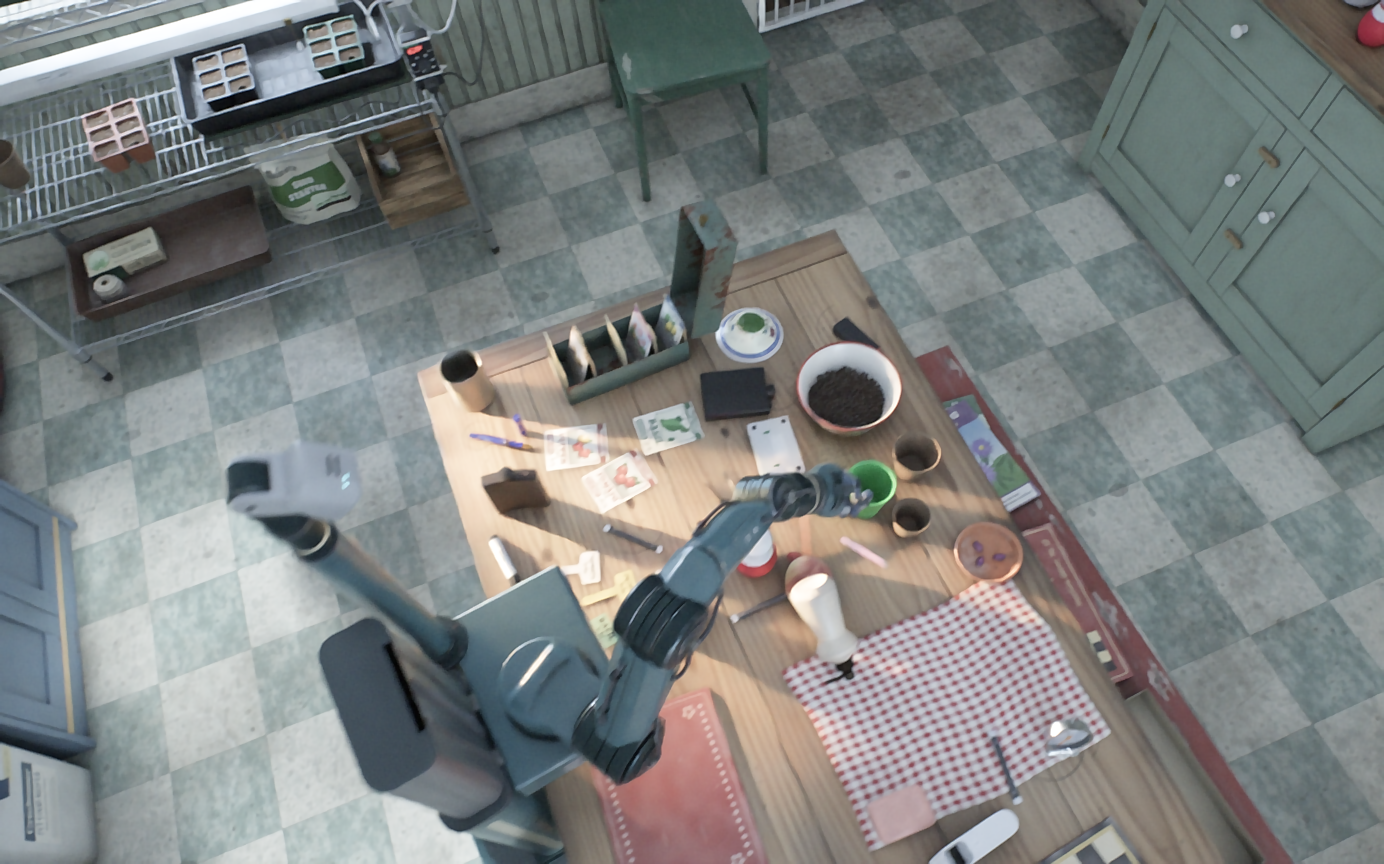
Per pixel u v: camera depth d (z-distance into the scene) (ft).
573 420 5.750
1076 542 6.283
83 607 7.896
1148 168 8.820
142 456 8.562
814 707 4.880
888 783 4.690
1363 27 6.408
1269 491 7.973
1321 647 7.340
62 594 7.664
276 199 8.832
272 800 7.107
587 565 5.293
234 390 8.861
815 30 10.891
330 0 7.284
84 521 8.274
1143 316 8.855
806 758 4.767
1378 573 7.601
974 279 9.133
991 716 4.813
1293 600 7.524
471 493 5.543
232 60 7.755
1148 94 8.468
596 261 9.418
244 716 7.413
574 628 4.630
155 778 7.216
